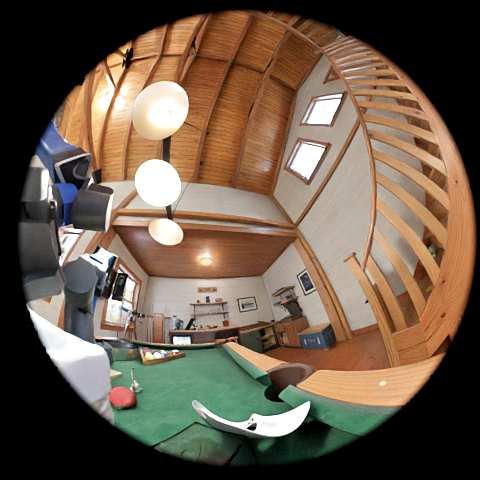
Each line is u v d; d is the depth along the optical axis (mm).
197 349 699
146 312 2064
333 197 1740
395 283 668
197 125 2115
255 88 1750
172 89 199
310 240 2299
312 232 2255
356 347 685
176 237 1000
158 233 910
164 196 686
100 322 597
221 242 2350
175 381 170
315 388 76
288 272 2898
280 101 2138
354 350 657
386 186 432
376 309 448
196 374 252
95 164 1140
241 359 349
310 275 2066
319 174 1989
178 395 101
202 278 3437
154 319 2039
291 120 2488
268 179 3600
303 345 1507
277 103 2176
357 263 701
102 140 982
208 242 2263
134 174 2132
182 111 323
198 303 2663
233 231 1957
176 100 271
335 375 84
